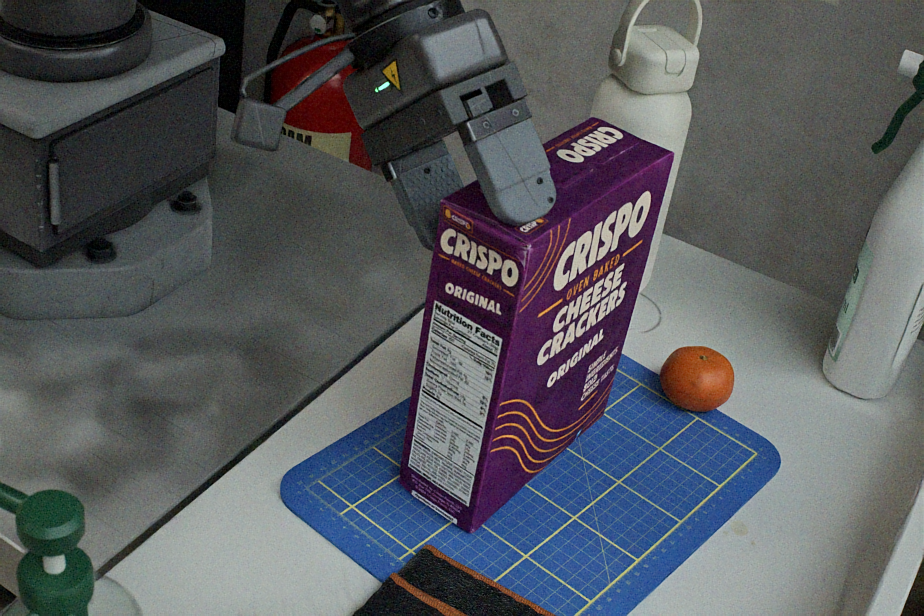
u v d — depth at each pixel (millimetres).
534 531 790
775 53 1434
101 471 837
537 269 681
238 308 1010
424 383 753
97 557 773
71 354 934
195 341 968
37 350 933
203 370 940
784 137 1471
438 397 750
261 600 719
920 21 1330
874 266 902
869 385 943
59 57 903
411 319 969
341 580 740
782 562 797
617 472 846
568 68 1585
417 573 741
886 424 932
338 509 784
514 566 763
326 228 1126
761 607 762
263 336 984
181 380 927
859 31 1371
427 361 745
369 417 867
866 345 929
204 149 1047
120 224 996
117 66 931
